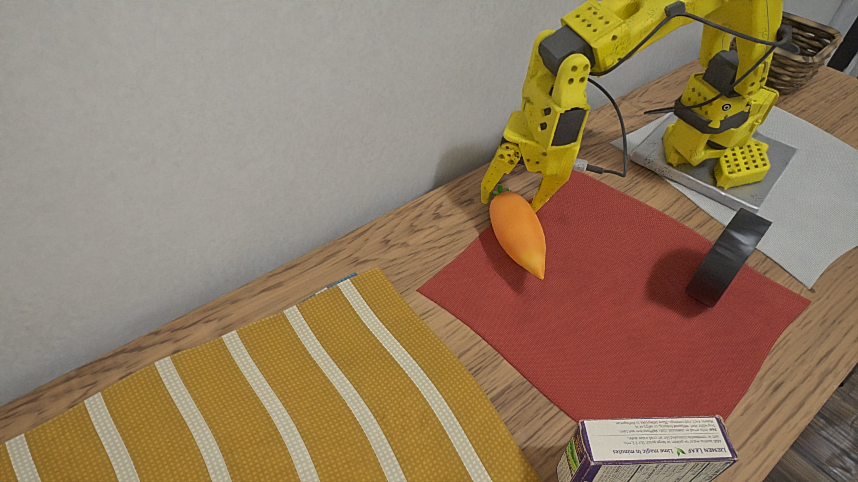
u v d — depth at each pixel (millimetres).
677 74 745
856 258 512
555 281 479
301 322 432
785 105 698
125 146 349
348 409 385
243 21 349
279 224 480
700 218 543
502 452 364
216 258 457
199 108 366
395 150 518
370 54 430
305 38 385
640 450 302
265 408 383
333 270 480
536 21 535
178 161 380
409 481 352
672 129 594
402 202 576
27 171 321
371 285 459
